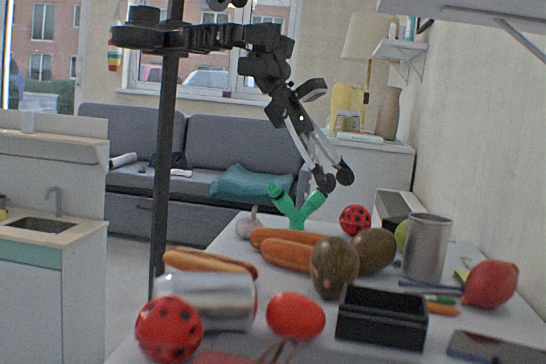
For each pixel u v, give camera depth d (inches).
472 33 54.51
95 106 149.29
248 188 123.44
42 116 66.13
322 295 27.33
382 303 25.53
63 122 65.93
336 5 149.54
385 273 33.44
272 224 43.11
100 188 66.99
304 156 39.31
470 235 47.05
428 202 69.21
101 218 67.75
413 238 32.15
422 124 81.61
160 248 58.94
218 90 163.95
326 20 150.69
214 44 42.04
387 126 91.99
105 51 160.05
